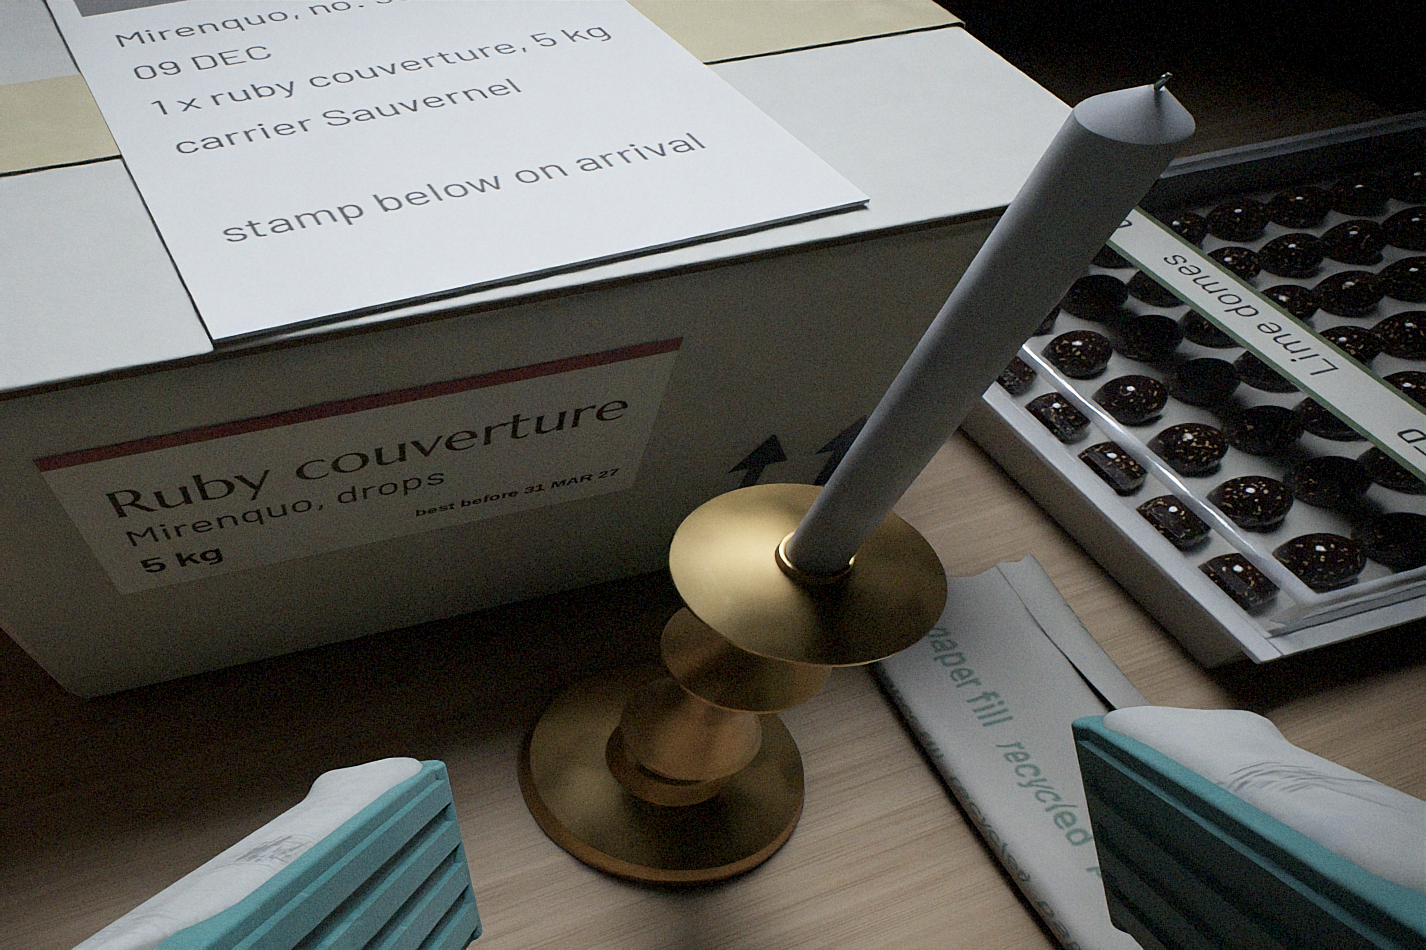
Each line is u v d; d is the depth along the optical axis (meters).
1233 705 0.343
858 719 0.343
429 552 0.315
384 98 0.262
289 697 0.352
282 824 0.092
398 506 0.284
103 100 0.264
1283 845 0.059
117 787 0.333
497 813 0.325
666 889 0.310
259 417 0.232
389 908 0.091
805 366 0.274
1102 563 0.377
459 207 0.233
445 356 0.230
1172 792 0.074
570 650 0.361
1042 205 0.112
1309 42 1.568
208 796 0.331
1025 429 0.382
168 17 0.290
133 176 0.243
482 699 0.350
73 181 0.245
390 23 0.286
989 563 0.381
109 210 0.238
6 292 0.221
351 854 0.087
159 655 0.332
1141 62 0.593
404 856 0.098
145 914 0.073
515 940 0.301
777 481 0.334
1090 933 0.286
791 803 0.313
